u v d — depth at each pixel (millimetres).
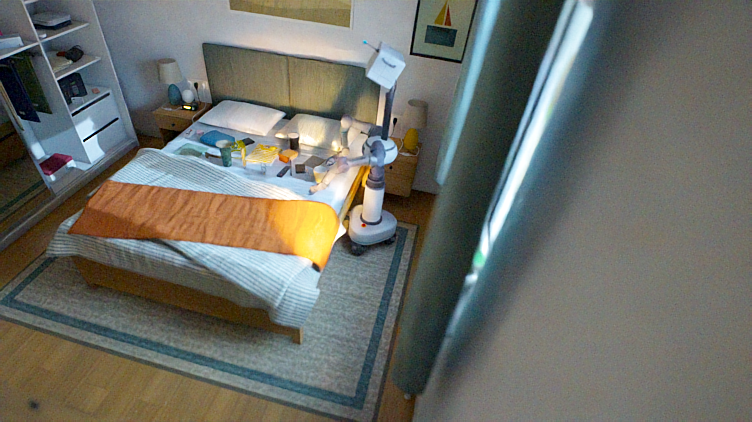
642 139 506
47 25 3126
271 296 2240
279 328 2583
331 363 2586
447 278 1069
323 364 2576
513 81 676
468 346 1317
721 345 308
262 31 3329
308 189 2968
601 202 587
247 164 3136
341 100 3509
